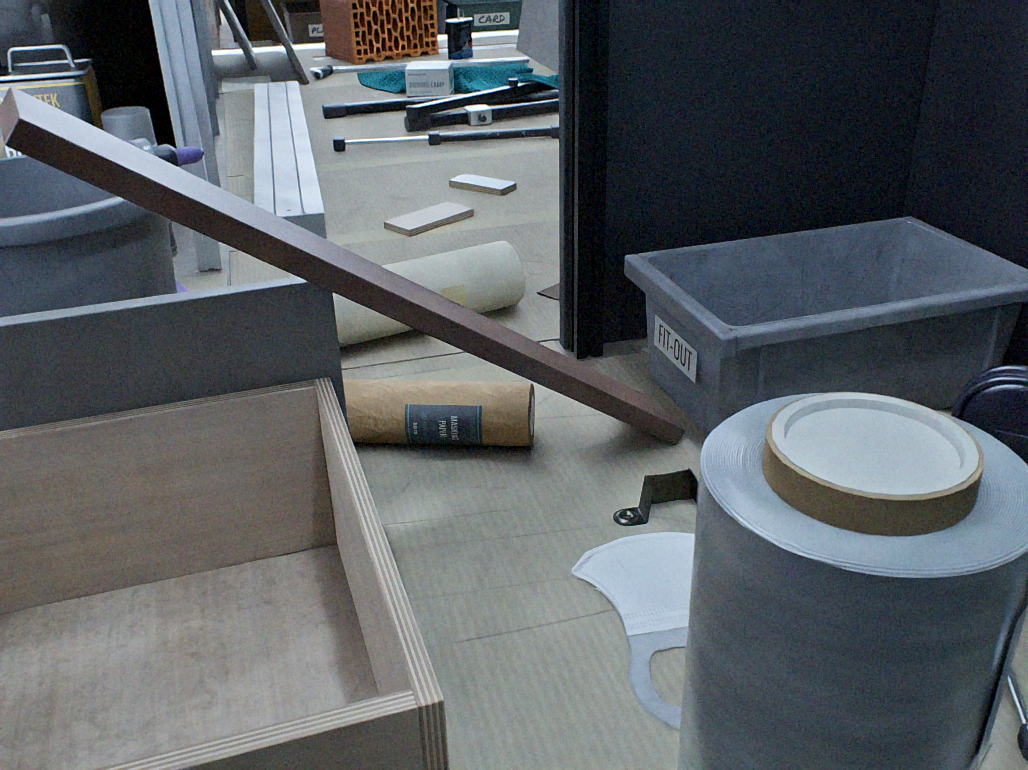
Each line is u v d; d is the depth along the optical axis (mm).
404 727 434
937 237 1009
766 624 322
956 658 309
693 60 980
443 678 650
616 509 815
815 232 1025
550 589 727
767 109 1025
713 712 362
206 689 635
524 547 773
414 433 886
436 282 1098
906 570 291
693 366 889
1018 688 615
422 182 1689
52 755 590
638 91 979
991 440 354
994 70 955
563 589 727
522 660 663
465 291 1114
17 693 636
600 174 975
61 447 664
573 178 990
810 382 874
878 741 323
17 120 514
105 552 709
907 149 1092
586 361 1061
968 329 900
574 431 930
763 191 1068
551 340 1115
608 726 610
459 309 761
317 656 659
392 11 2772
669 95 990
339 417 661
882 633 302
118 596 719
